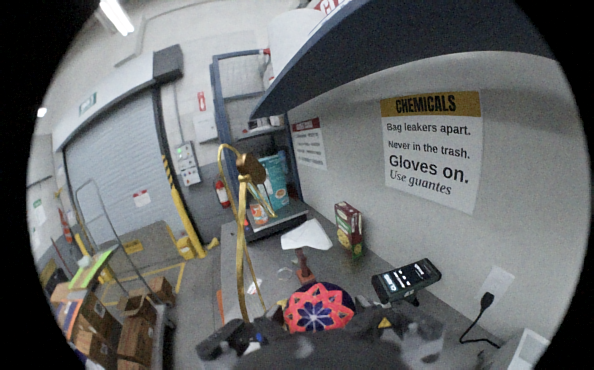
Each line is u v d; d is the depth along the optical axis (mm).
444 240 327
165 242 2019
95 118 1003
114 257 1536
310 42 192
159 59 1178
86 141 975
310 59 243
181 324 1068
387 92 357
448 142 262
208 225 2432
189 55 1568
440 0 50
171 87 1625
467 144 224
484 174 208
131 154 1557
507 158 154
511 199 159
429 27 107
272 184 920
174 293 1420
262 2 1640
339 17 126
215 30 1575
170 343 825
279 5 1777
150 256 1917
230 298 497
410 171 378
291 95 521
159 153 1786
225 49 1783
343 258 626
